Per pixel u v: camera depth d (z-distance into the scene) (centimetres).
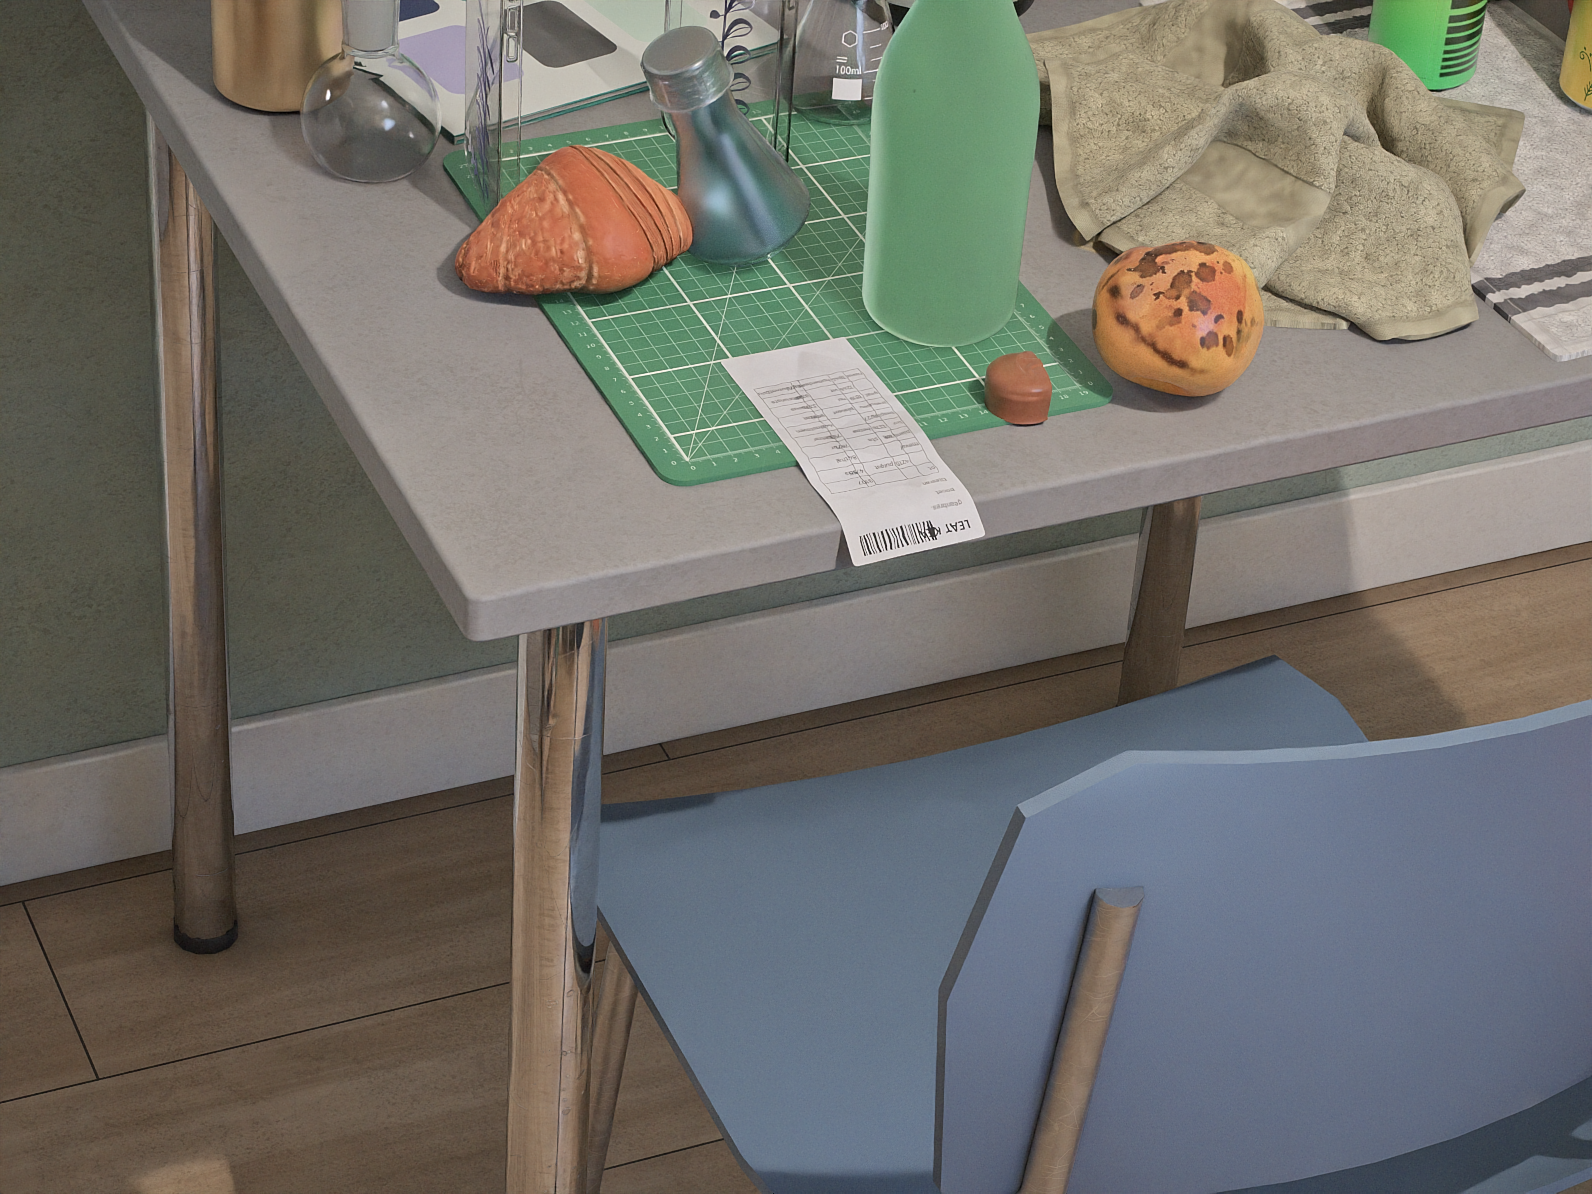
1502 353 190.7
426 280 190.3
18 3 233.2
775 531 175.5
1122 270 182.3
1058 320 190.7
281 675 268.2
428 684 272.7
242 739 268.4
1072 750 210.8
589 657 181.4
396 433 179.9
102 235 244.0
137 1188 245.6
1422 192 192.8
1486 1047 169.4
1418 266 192.1
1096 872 153.5
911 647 288.0
